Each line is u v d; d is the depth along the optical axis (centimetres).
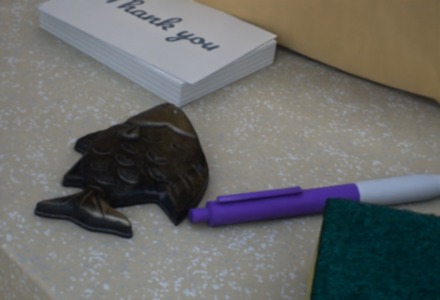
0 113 60.0
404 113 64.6
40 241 52.3
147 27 65.9
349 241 48.5
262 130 61.6
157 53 63.7
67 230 53.1
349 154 60.7
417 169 60.4
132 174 55.3
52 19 66.6
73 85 63.0
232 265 52.5
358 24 63.6
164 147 57.2
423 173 60.1
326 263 47.2
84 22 65.6
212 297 50.6
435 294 46.5
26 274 50.8
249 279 51.9
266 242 54.1
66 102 61.6
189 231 54.1
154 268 51.7
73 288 50.0
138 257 52.2
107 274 51.0
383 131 62.9
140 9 67.5
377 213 50.3
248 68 65.7
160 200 55.2
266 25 67.5
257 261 52.9
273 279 52.0
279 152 60.1
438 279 47.2
